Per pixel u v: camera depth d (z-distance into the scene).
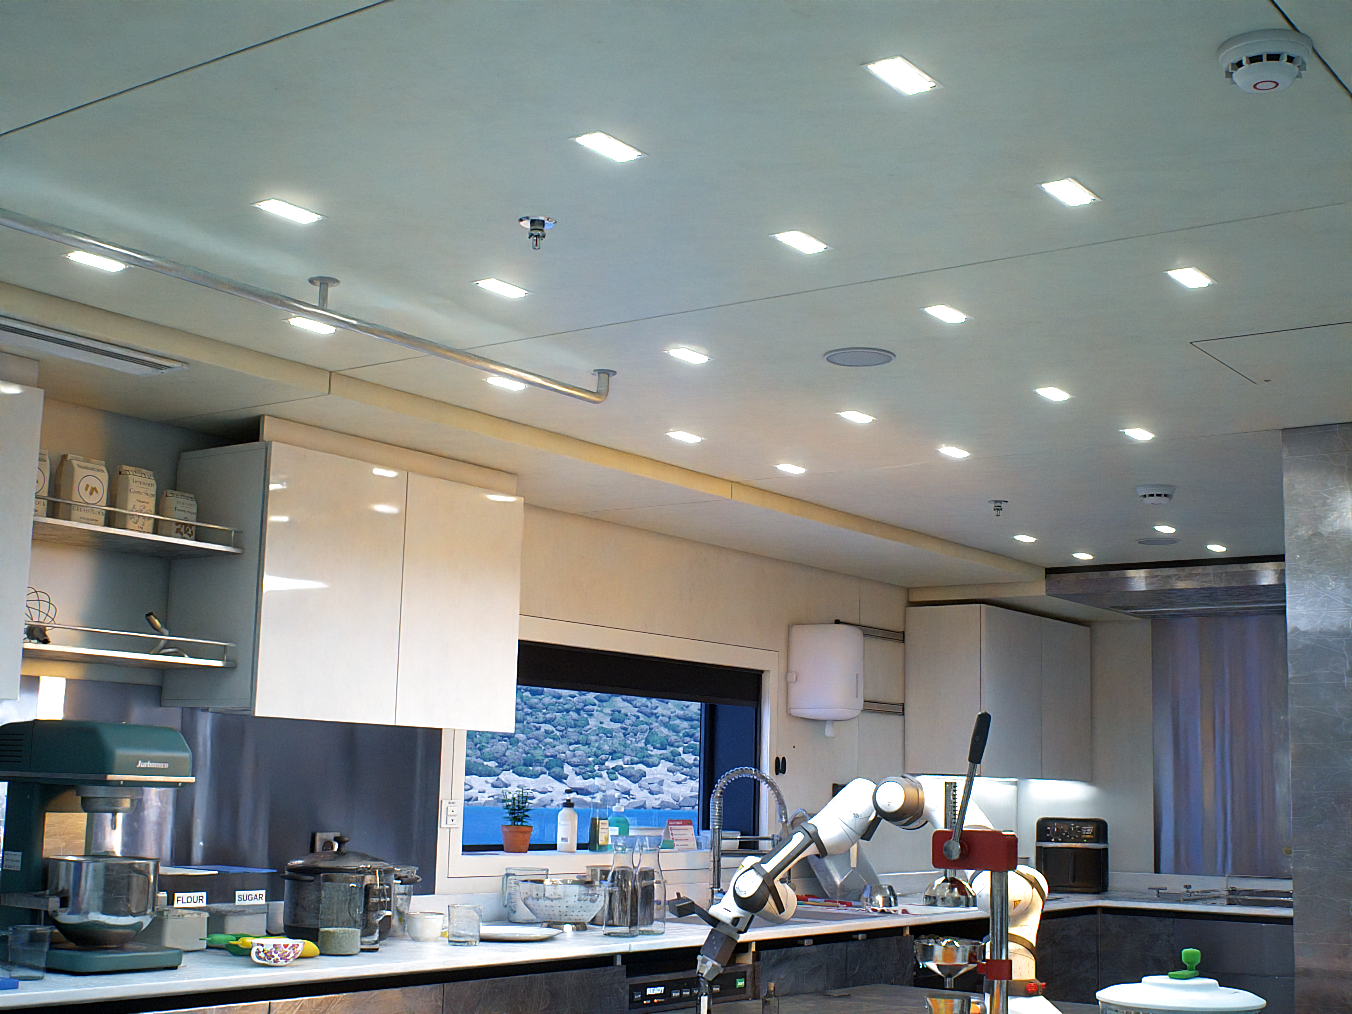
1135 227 2.706
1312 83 2.139
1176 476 4.776
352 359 3.701
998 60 2.104
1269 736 7.152
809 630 6.299
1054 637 7.364
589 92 2.239
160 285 3.175
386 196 2.660
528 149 2.447
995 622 6.921
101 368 3.621
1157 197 2.567
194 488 4.154
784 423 4.229
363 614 4.204
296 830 4.420
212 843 4.205
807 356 3.572
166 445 4.187
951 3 1.955
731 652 6.048
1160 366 3.570
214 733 4.235
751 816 6.195
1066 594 6.698
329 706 4.094
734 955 4.901
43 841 3.538
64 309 3.283
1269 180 2.481
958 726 6.851
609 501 5.144
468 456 4.495
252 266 3.043
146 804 4.060
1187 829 7.297
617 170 2.522
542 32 2.062
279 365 3.705
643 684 5.707
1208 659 7.350
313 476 4.107
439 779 4.848
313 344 3.582
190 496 4.072
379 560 4.260
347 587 4.168
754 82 2.193
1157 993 2.701
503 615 4.609
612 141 2.412
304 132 2.402
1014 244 2.808
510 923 4.907
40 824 3.537
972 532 5.894
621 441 4.505
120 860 3.596
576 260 2.961
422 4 1.995
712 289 3.112
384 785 4.678
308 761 4.470
